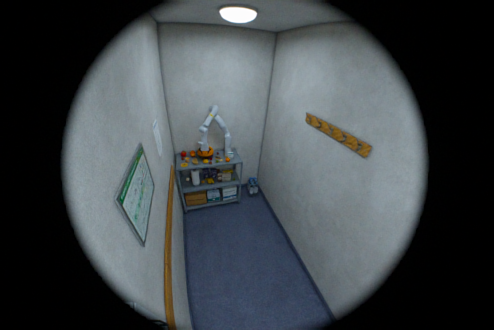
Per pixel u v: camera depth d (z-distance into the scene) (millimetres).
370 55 867
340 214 1300
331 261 1427
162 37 1518
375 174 980
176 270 1278
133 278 516
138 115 861
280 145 2134
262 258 1977
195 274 1750
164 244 1069
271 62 2016
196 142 2328
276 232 2313
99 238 377
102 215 417
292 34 1561
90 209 364
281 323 1374
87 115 385
